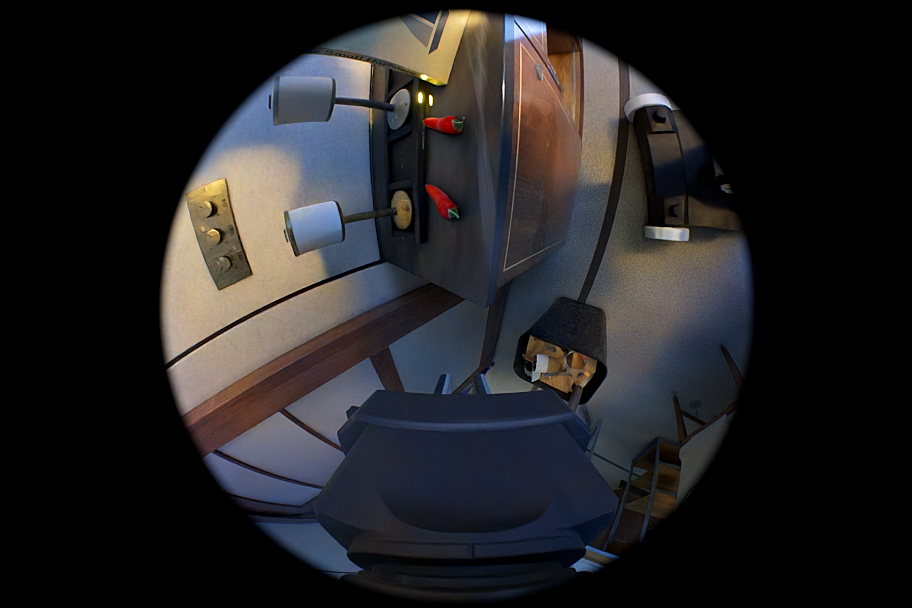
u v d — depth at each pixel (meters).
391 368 0.651
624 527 0.533
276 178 0.205
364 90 0.215
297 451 0.410
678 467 0.406
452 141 0.201
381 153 0.310
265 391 0.289
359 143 0.294
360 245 0.432
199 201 0.093
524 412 0.063
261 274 0.260
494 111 0.144
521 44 0.091
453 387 1.237
